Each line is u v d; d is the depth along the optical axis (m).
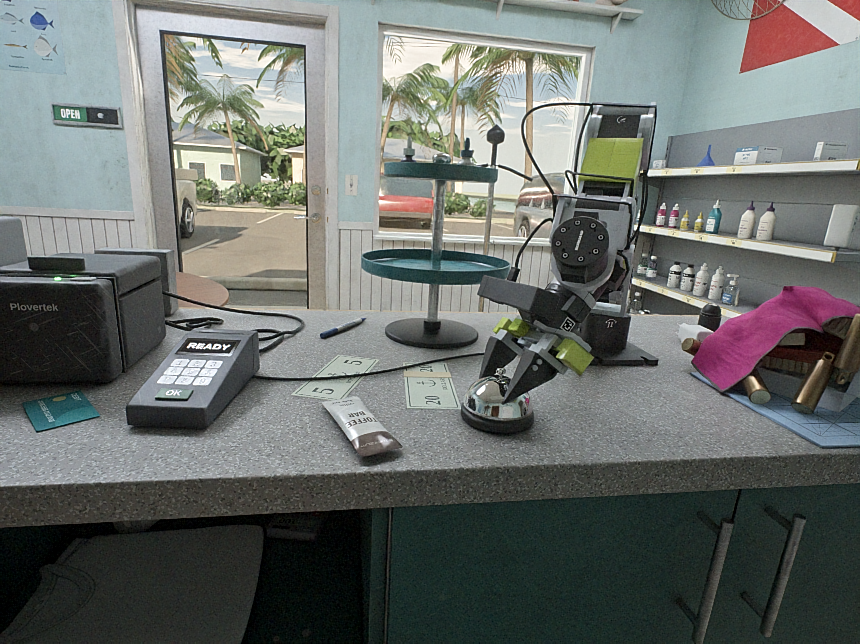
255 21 2.543
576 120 2.931
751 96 2.425
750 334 0.710
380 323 0.927
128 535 0.867
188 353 0.574
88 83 2.437
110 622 0.701
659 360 0.806
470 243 2.970
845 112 1.908
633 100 2.889
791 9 2.206
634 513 0.558
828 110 2.031
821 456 0.526
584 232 0.488
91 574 0.786
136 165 2.560
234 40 2.565
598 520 0.552
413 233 2.968
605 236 0.479
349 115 2.667
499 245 3.003
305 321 0.911
